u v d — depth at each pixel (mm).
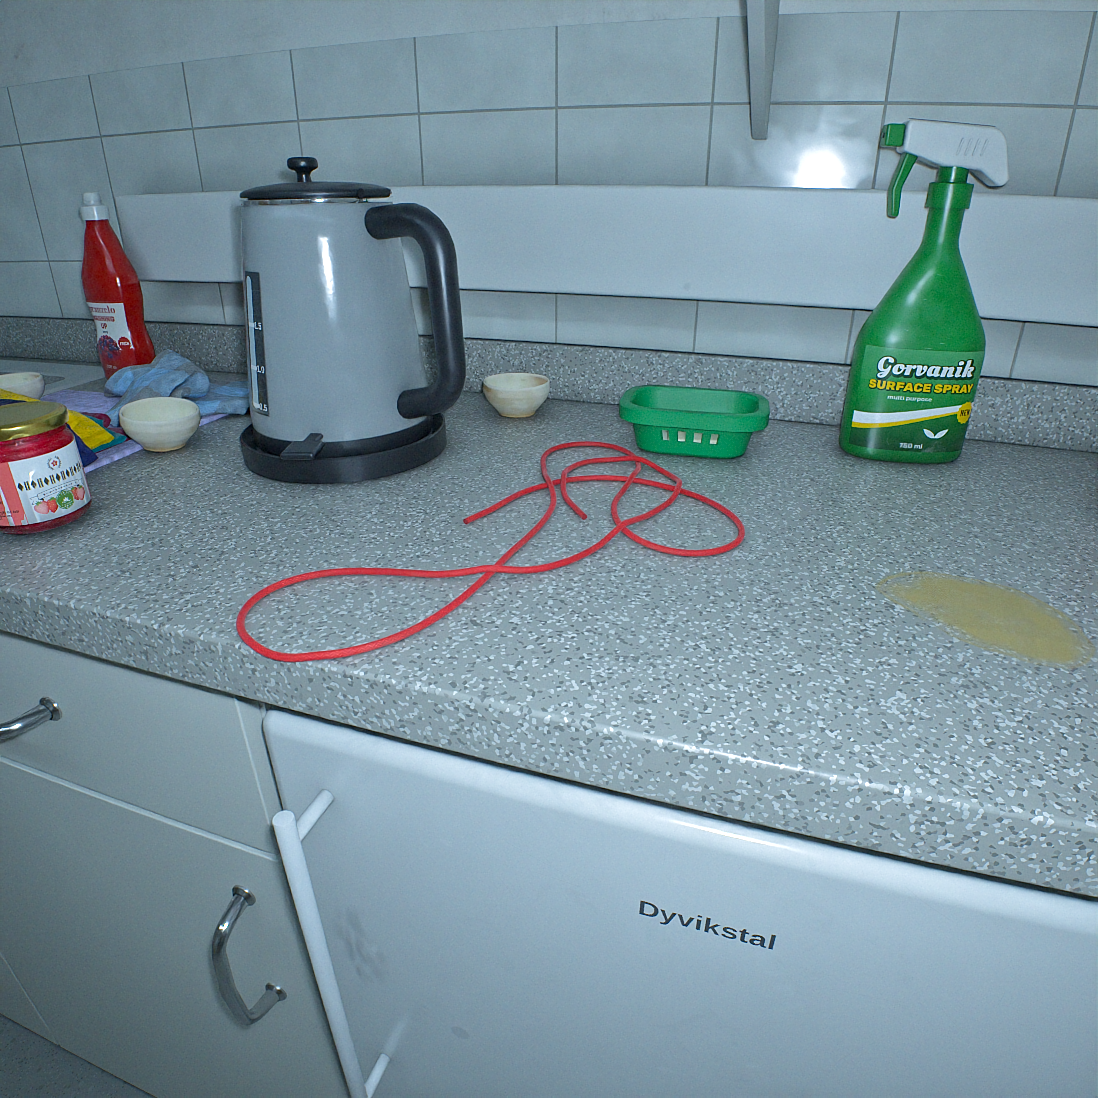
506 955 440
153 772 499
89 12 789
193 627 387
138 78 799
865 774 289
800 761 296
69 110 845
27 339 1020
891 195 545
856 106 600
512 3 655
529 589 424
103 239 807
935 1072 365
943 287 555
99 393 826
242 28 743
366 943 488
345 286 532
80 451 585
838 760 296
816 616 397
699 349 732
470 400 795
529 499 545
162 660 400
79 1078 955
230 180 818
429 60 694
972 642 372
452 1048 517
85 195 792
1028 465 615
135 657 408
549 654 365
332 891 473
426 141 729
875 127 602
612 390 772
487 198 691
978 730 311
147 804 522
